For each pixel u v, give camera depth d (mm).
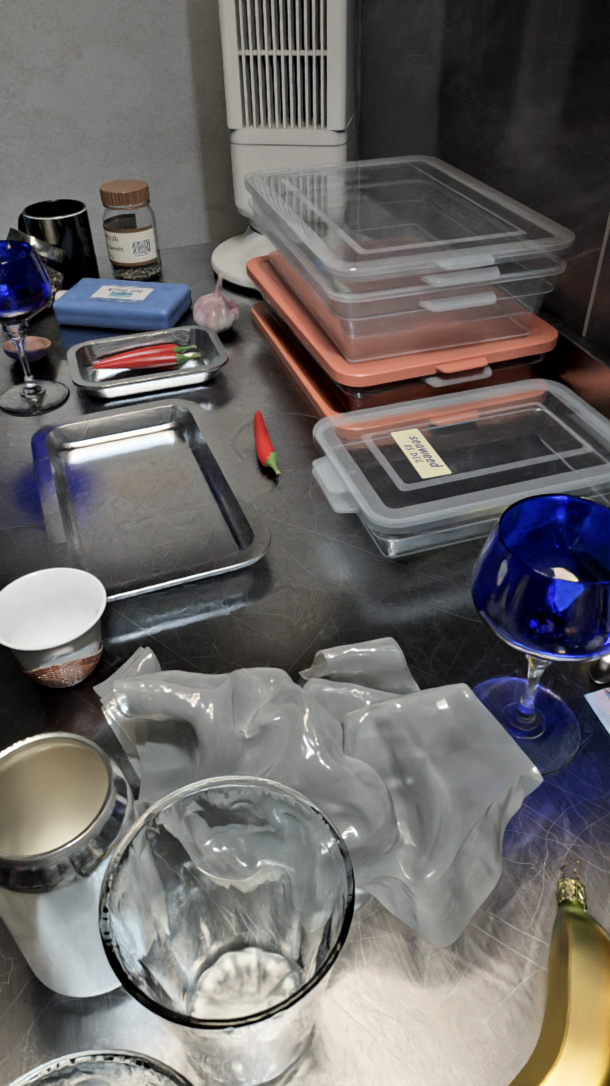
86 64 1349
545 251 789
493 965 362
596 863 400
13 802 340
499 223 858
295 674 503
